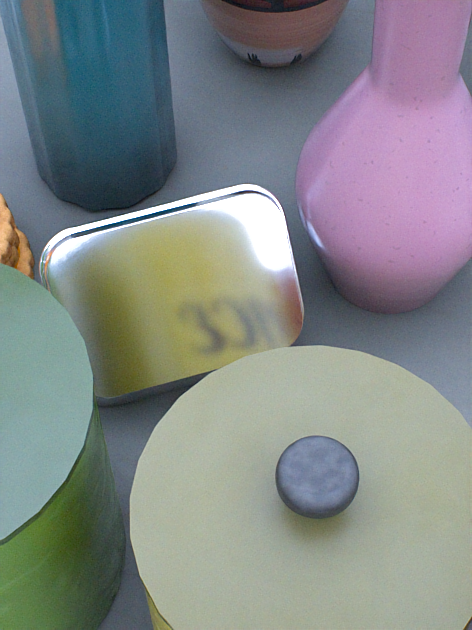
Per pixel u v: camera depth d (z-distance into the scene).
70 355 0.449
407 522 0.412
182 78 0.686
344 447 0.402
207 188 0.652
